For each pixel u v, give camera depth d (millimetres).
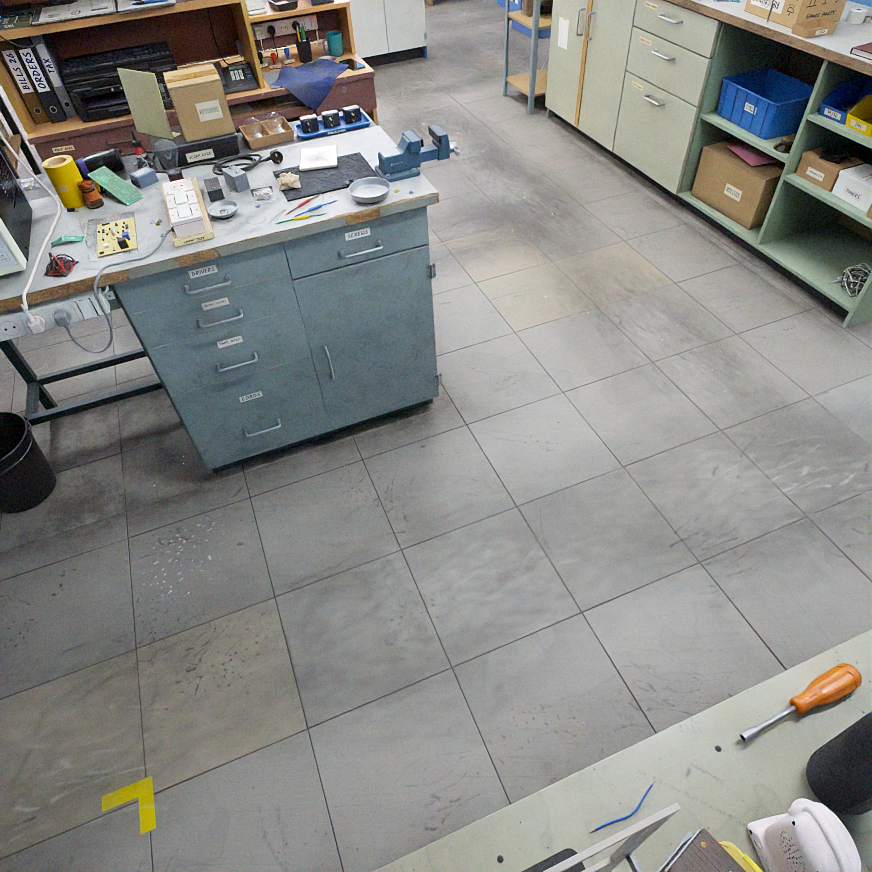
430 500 2048
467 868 710
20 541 2027
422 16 4764
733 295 2698
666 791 751
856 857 605
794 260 2698
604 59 3338
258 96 2726
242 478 2155
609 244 3023
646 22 2970
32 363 2646
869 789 650
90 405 2216
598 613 1752
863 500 1957
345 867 1383
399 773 1505
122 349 2677
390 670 1675
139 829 1455
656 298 2714
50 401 2382
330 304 1803
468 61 4902
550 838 725
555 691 1615
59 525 2062
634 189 3375
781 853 659
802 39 2270
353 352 1958
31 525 2068
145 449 2273
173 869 1398
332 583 1861
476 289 2832
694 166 3062
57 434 2350
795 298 2661
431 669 1671
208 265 1585
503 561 1880
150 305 1600
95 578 1917
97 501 2121
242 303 1695
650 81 3068
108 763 1556
